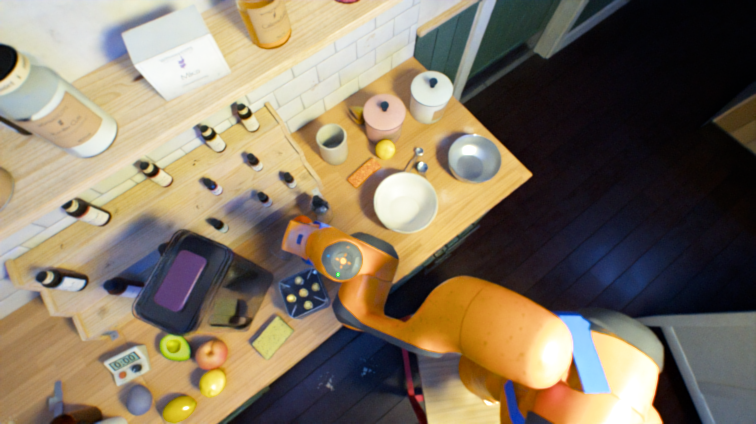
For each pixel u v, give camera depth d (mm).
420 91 1117
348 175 1158
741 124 1987
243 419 1718
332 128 1106
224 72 642
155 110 627
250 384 955
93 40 624
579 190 2079
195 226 990
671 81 2322
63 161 597
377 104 1101
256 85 658
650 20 2499
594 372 395
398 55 1250
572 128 2220
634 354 403
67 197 588
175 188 932
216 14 701
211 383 891
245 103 964
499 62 2214
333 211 1117
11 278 849
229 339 995
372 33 1070
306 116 1189
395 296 1898
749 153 2024
